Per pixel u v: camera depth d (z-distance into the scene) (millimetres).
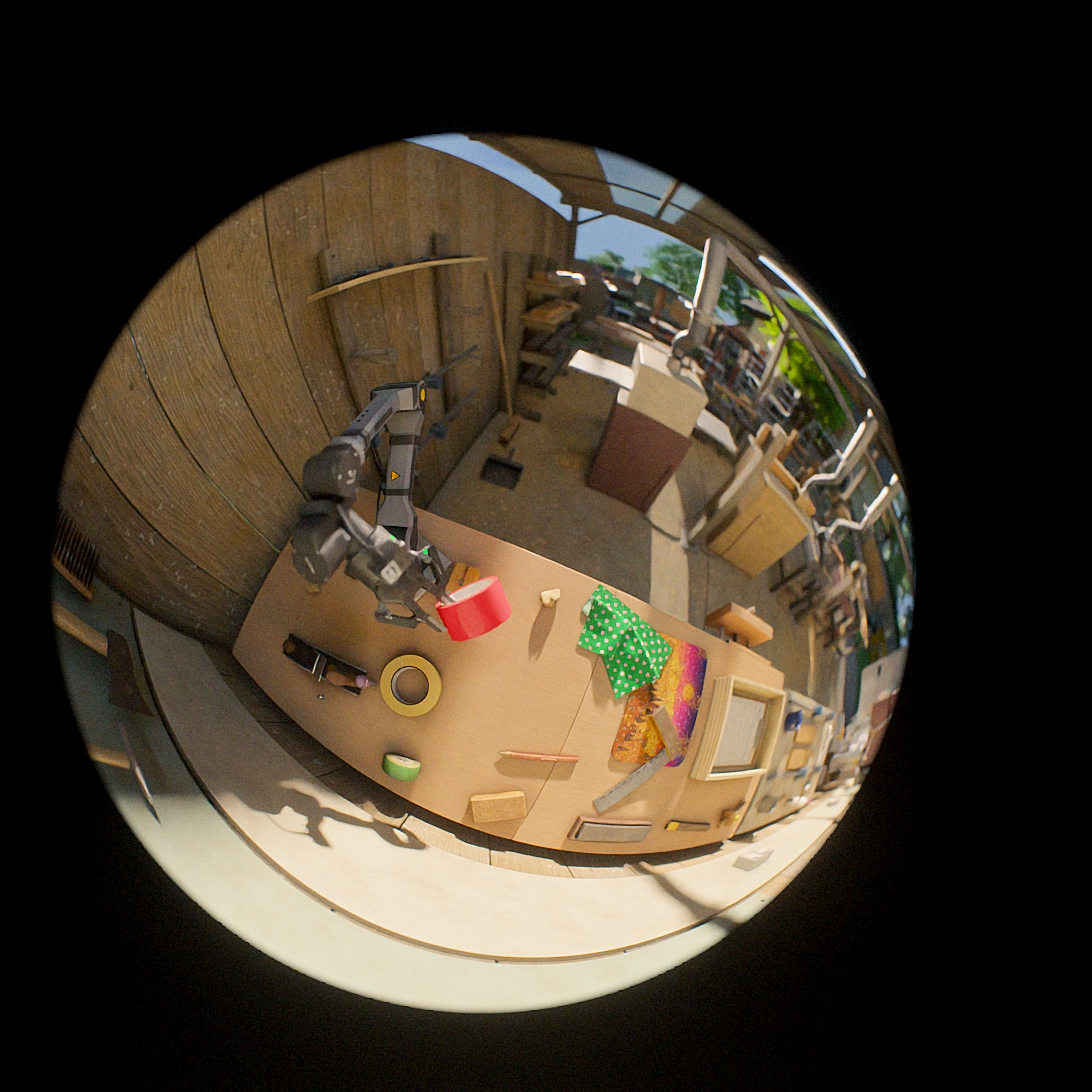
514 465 1866
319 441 770
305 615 626
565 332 1836
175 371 143
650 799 432
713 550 1682
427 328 916
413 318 802
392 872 202
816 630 1321
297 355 490
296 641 590
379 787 516
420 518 740
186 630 440
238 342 277
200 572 477
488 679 577
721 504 1293
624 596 652
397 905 127
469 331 1207
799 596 1290
